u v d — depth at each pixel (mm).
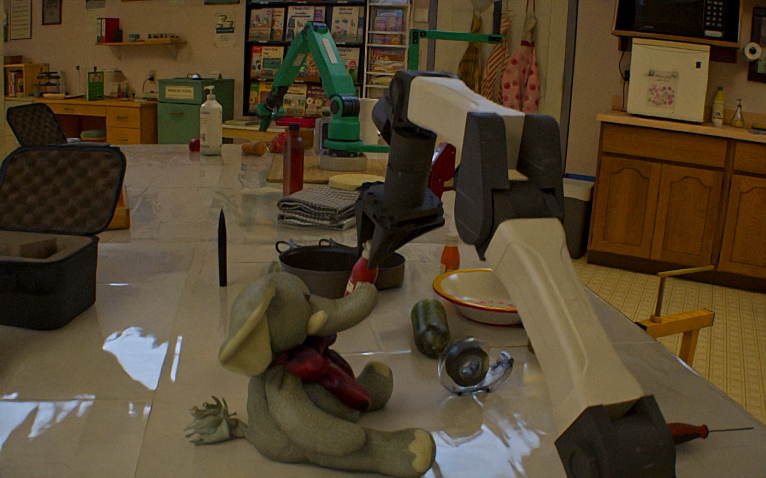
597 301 1304
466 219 681
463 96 750
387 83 5061
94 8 6203
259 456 751
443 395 916
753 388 2618
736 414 873
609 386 545
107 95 6357
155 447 749
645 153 3896
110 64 6260
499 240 646
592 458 511
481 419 856
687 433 787
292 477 716
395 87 859
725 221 3781
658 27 3848
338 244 1456
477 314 1142
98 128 6447
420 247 1609
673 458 518
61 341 1003
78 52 6413
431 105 795
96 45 6290
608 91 4479
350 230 1733
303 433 685
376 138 3001
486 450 786
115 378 903
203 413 762
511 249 635
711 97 4197
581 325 580
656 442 516
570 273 619
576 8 4424
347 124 2464
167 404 847
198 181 2272
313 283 1132
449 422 847
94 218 1182
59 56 6542
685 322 2358
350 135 2478
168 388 887
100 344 1004
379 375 867
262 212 1878
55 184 1200
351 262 1268
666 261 4001
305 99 5417
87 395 851
